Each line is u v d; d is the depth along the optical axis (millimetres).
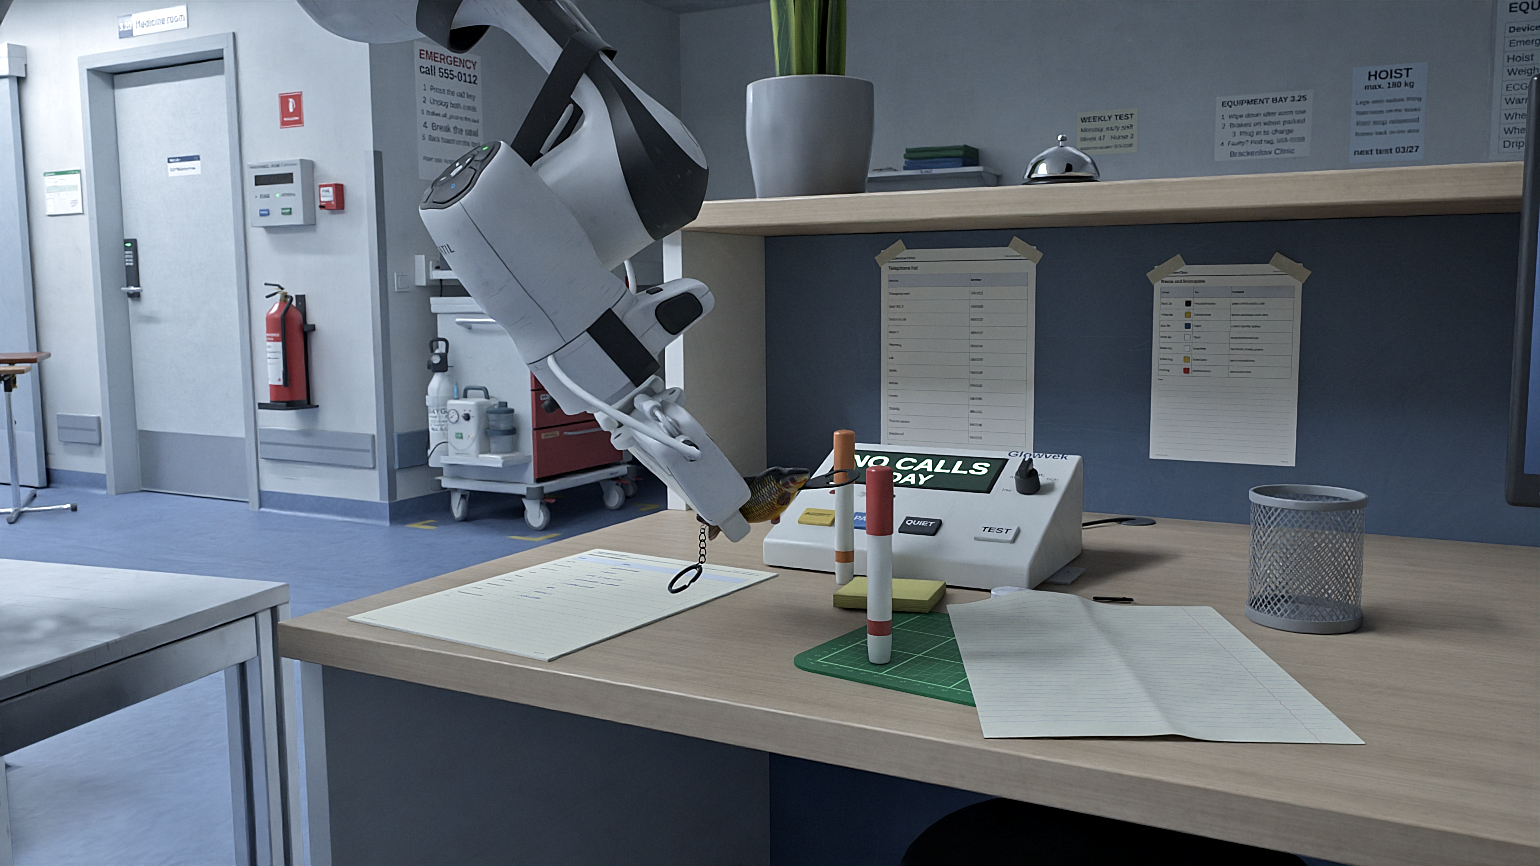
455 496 5402
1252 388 1298
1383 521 1252
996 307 1422
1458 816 589
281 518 5541
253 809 1056
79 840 2283
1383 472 1247
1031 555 1022
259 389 5662
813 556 1104
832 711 742
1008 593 983
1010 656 840
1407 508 1240
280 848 1057
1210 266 1306
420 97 5395
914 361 1478
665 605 987
